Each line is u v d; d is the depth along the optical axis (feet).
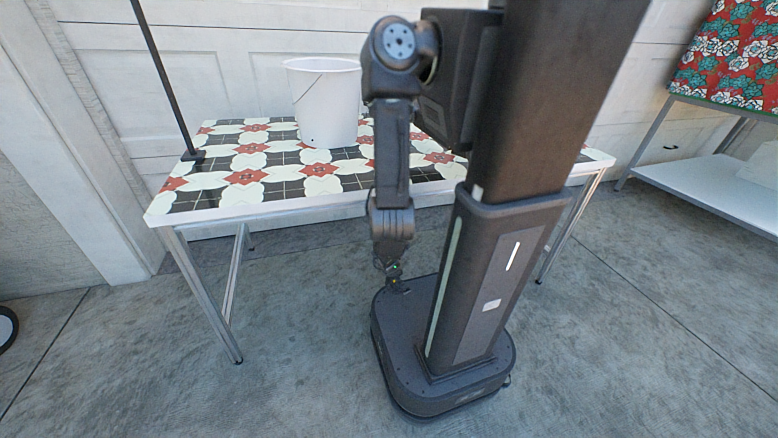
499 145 1.443
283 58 4.101
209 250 5.174
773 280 5.244
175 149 4.330
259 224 5.532
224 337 3.224
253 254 5.145
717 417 3.343
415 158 3.206
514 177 1.563
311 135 3.220
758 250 5.946
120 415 3.078
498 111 1.388
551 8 1.097
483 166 1.564
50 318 3.951
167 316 4.061
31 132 3.080
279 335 3.910
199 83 3.951
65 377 3.355
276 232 5.672
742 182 6.889
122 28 3.411
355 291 4.581
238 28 3.766
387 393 3.115
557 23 1.131
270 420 3.107
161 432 2.975
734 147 8.874
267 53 3.993
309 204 2.504
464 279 1.946
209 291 2.840
